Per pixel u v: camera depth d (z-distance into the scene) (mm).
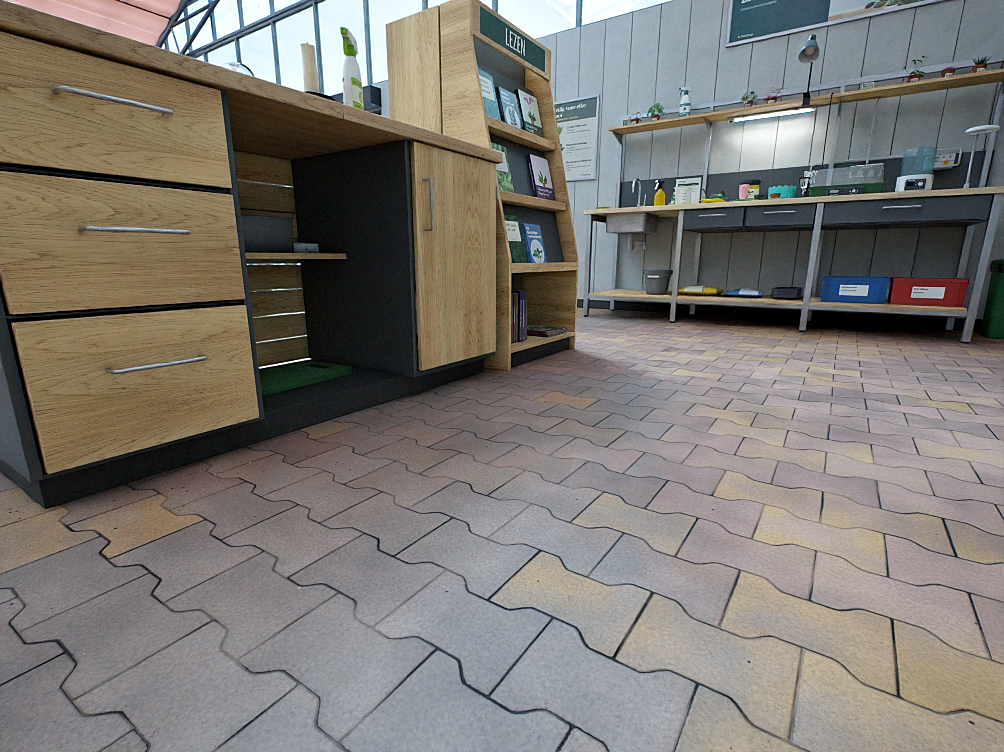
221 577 805
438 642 669
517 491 1102
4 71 842
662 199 3908
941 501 1059
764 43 3870
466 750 522
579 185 4931
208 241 1147
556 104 4889
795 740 534
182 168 1083
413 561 848
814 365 2405
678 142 4351
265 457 1289
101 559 852
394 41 2274
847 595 763
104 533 933
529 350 2469
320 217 1927
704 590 774
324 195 1890
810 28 3684
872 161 3615
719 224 3649
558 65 4814
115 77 966
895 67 3478
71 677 613
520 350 2341
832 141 3698
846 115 3677
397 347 1828
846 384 2043
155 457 1178
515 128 2324
